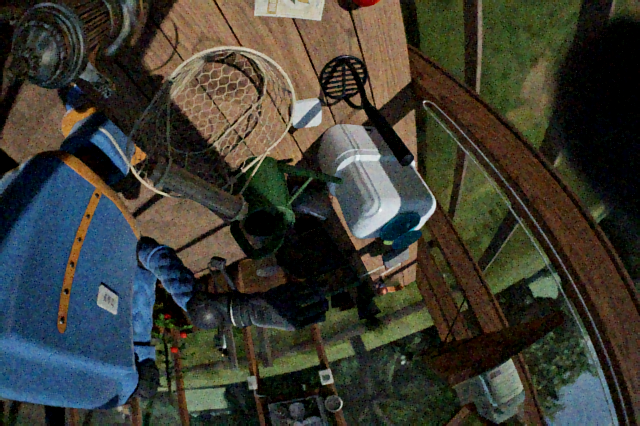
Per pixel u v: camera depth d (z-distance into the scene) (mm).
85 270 343
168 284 460
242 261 2585
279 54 421
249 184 542
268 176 552
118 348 362
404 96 556
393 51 461
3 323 158
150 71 370
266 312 405
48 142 1020
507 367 318
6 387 123
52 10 112
